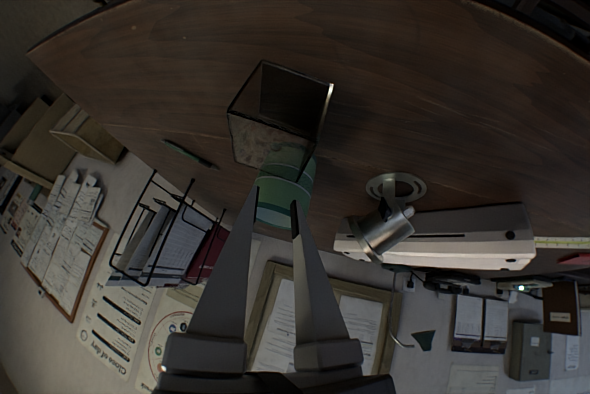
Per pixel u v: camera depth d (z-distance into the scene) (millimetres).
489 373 728
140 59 175
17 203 1427
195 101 229
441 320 907
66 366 794
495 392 670
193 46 154
